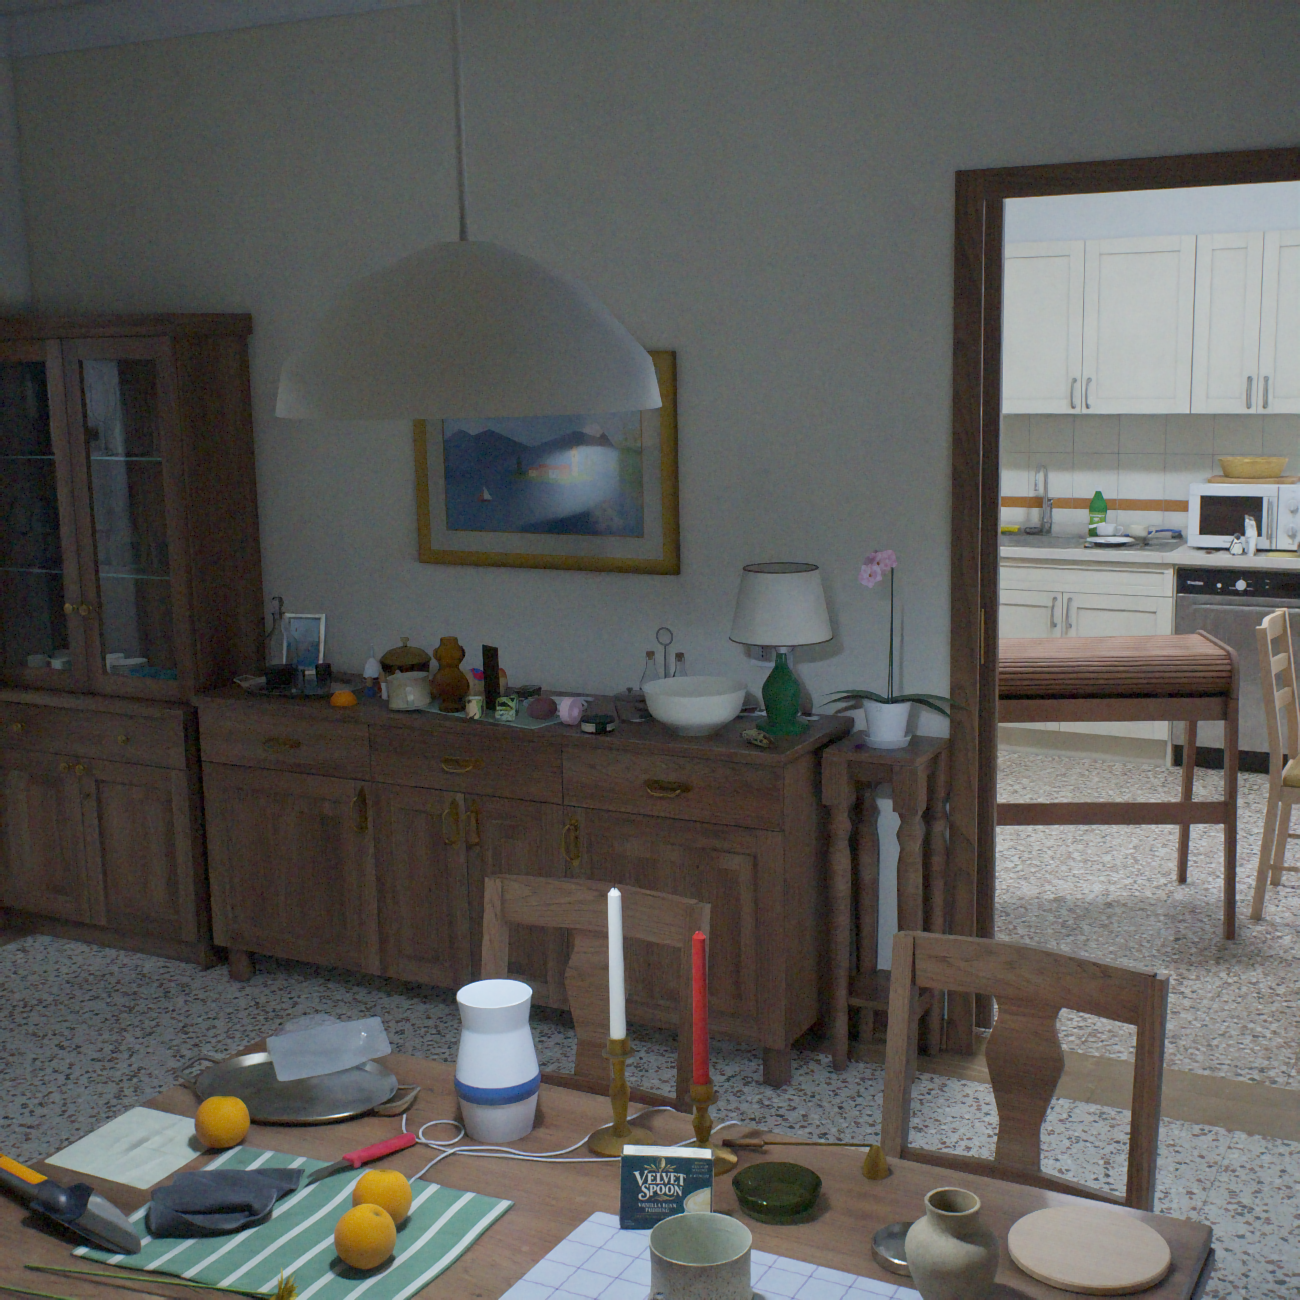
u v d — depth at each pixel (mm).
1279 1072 4250
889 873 4423
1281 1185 3692
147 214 5214
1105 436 7655
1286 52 3674
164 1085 4317
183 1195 2102
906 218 4119
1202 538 7110
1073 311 7302
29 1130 4085
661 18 4329
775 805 4043
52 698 5167
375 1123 2354
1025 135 3957
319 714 4628
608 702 4623
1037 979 2519
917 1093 4175
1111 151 3874
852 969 4518
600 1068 2872
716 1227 1919
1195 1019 4586
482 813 4446
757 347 4354
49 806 5272
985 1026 4519
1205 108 3768
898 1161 2213
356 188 4844
